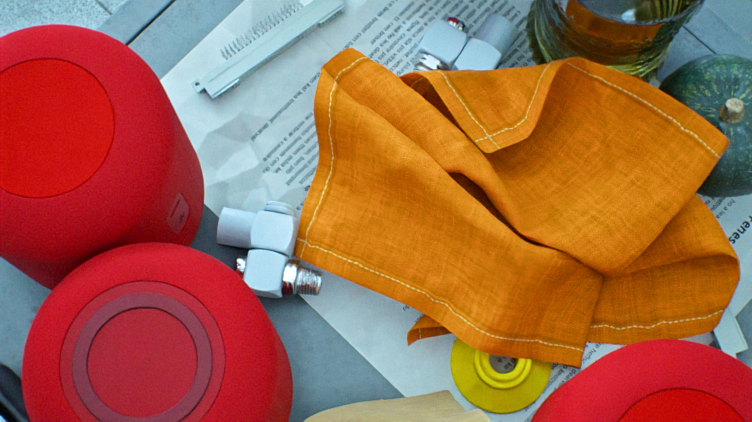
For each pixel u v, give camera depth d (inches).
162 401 20.96
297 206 27.10
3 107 22.04
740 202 27.05
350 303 26.64
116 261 21.60
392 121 26.41
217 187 27.20
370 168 25.80
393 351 26.41
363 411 25.05
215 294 21.39
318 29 27.96
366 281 25.95
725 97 25.62
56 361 21.12
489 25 27.21
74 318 21.27
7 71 22.18
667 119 25.34
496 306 24.99
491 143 25.66
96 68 22.18
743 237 26.88
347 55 26.66
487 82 26.55
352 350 26.44
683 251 25.56
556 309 25.98
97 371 21.08
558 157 26.51
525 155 26.79
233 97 27.64
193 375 21.05
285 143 27.40
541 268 25.01
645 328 26.27
